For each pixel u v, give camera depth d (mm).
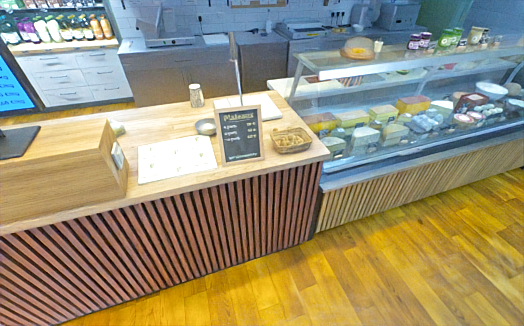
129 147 1213
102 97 3287
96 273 1201
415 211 2095
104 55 3008
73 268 1121
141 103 2734
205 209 1211
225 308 1491
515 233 1947
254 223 1410
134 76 2543
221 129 1040
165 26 2655
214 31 3077
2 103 728
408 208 2118
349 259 1749
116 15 2654
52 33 2857
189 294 1547
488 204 2173
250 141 1100
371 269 1697
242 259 1677
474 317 1482
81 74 3047
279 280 1626
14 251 954
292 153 1205
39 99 772
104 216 999
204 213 1226
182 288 1574
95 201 934
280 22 3284
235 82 2961
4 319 1172
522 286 1630
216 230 1346
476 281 1649
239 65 2907
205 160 1137
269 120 1440
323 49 3093
